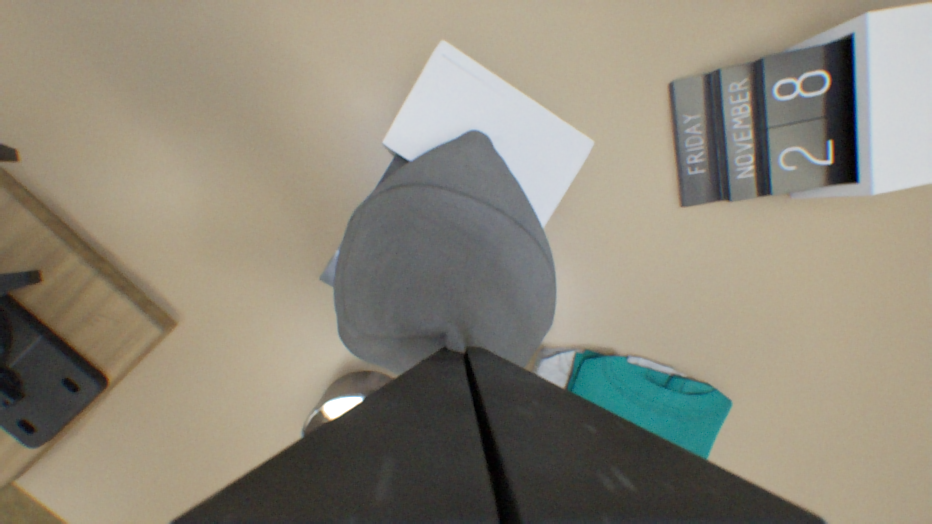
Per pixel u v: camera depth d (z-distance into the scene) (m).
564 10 0.291
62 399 0.279
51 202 0.286
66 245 0.275
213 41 0.278
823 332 0.342
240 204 0.295
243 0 0.276
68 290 0.278
